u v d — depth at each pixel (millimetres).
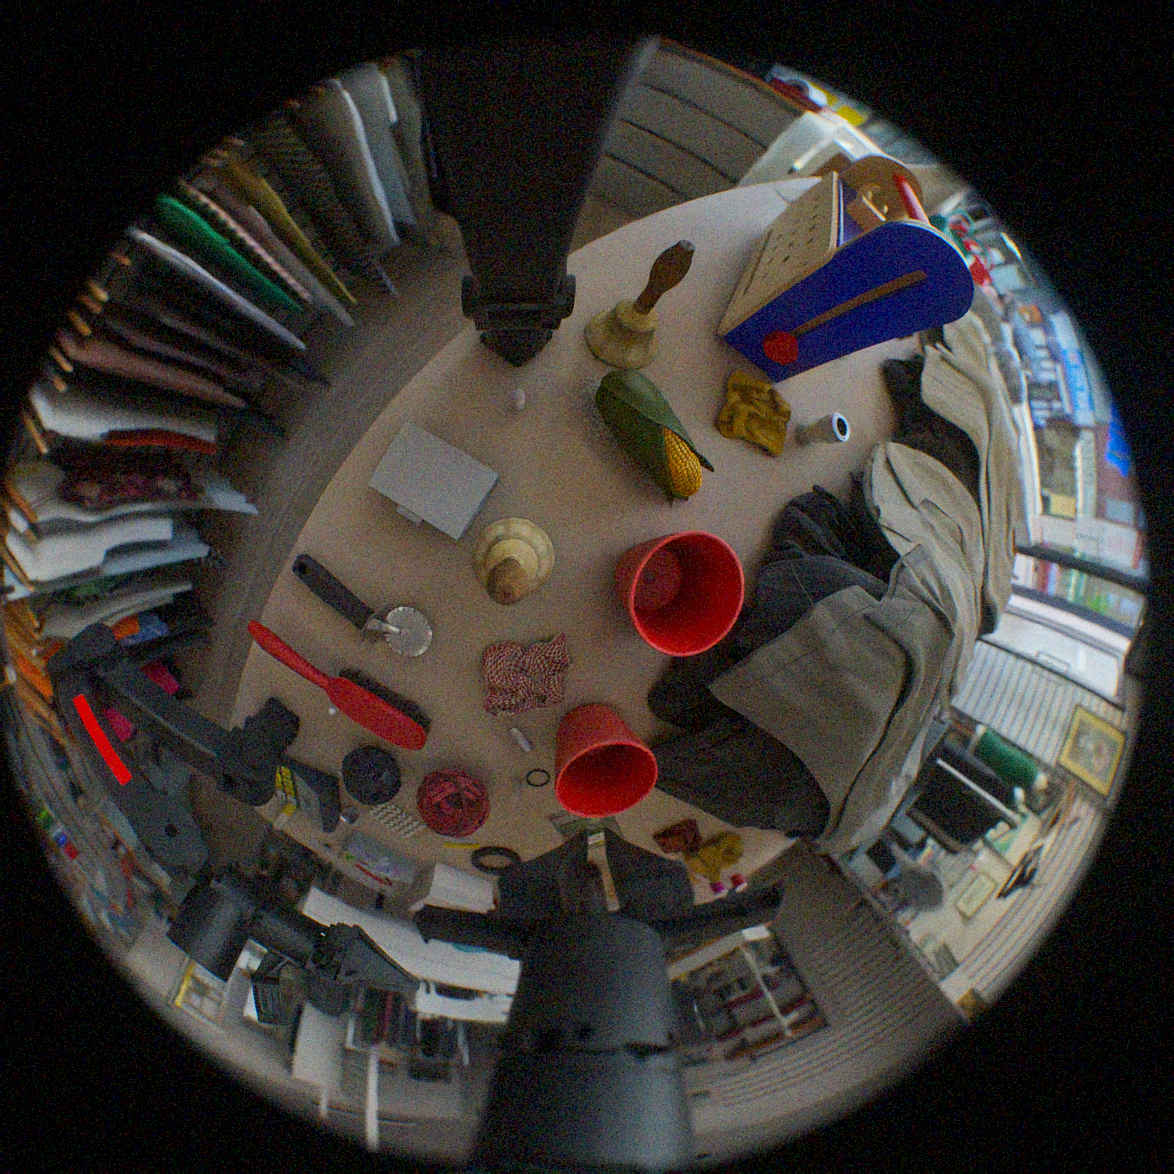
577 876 140
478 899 396
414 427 253
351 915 570
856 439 342
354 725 339
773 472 337
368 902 1575
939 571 194
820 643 211
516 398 256
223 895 88
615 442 305
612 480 315
